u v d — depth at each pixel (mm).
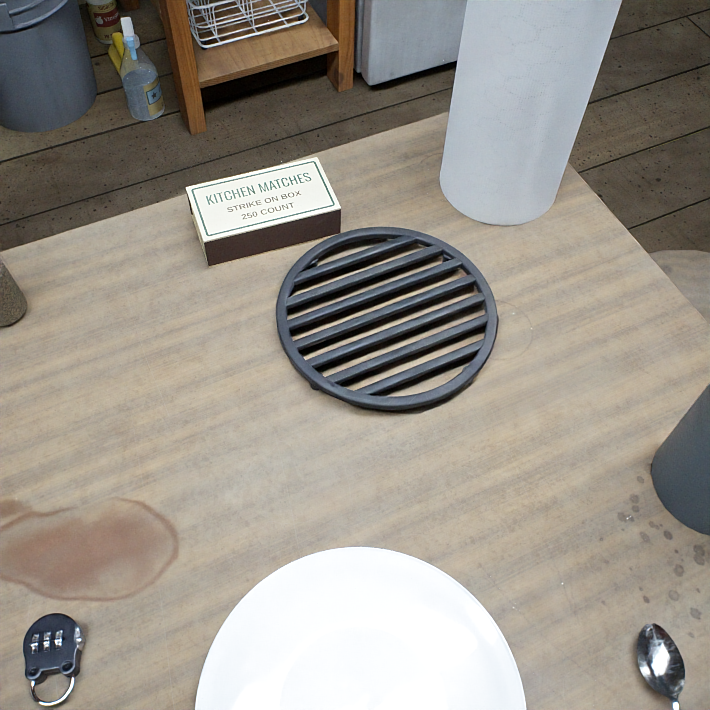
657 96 1973
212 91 1939
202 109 1806
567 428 607
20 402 607
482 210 708
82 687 498
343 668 502
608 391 626
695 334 658
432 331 653
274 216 670
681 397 624
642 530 564
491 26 569
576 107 621
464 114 648
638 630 526
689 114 1940
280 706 489
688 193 1792
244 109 1908
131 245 694
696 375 636
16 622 518
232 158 1815
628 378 633
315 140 1854
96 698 495
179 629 519
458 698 493
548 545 556
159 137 1848
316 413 608
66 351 633
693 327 662
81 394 612
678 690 497
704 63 2047
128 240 697
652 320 665
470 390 623
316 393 618
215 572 540
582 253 702
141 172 1785
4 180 1761
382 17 1752
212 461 584
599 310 669
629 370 637
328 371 629
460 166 688
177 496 569
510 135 632
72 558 541
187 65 1698
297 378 625
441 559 549
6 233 1676
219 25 1854
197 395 614
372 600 523
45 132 1846
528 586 540
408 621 517
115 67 1935
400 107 1925
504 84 597
